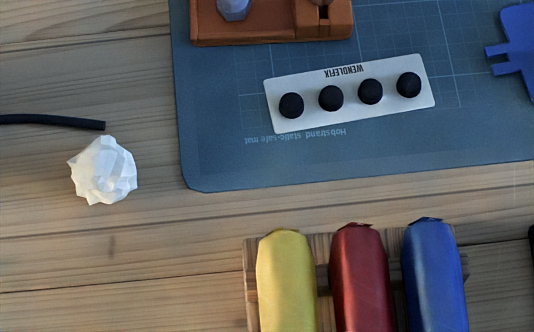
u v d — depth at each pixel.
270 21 0.551
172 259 0.503
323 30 0.538
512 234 0.508
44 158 0.525
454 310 0.446
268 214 0.512
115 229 0.509
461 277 0.462
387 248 0.497
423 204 0.515
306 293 0.451
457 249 0.467
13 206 0.514
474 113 0.533
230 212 0.513
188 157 0.523
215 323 0.490
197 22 0.551
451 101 0.536
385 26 0.554
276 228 0.468
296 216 0.512
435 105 0.535
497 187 0.518
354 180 0.520
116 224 0.510
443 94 0.537
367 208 0.514
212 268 0.501
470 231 0.509
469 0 0.561
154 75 0.544
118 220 0.511
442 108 0.534
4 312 0.491
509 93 0.538
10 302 0.493
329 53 0.547
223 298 0.495
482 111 0.533
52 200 0.515
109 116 0.534
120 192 0.505
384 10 0.558
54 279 0.498
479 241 0.507
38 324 0.489
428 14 0.557
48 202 0.515
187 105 0.535
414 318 0.453
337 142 0.526
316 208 0.514
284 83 0.539
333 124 0.530
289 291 0.450
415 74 0.533
